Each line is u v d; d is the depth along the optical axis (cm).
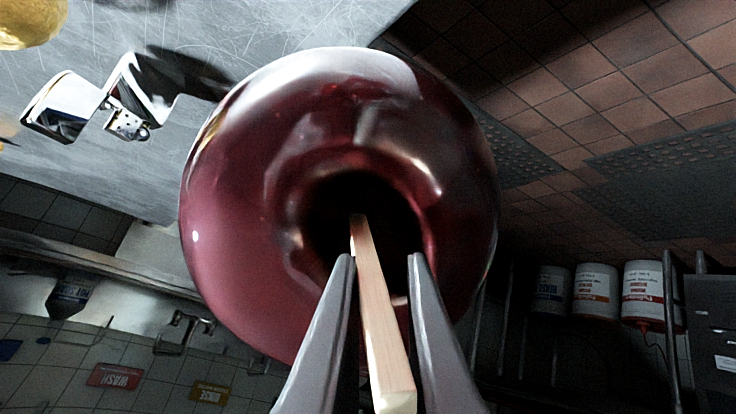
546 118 165.3
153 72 29.1
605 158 177.9
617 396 298.7
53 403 215.8
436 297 6.5
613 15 118.7
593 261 287.6
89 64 31.2
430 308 6.3
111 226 239.5
